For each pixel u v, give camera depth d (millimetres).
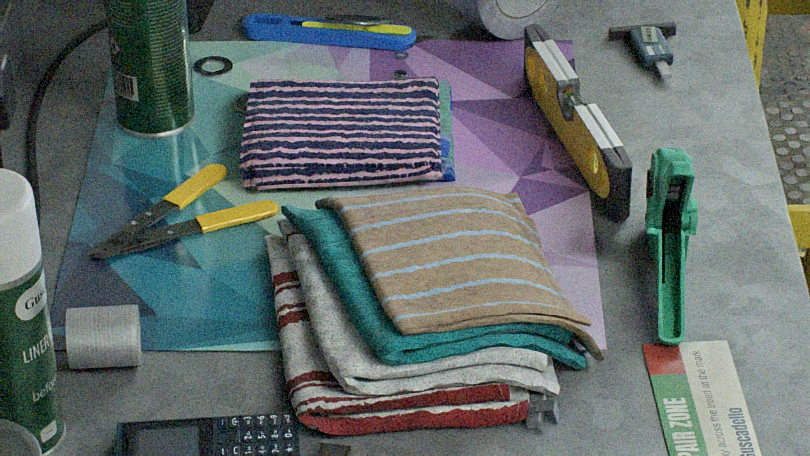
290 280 1508
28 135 1698
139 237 1567
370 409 1385
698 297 1517
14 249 1281
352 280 1454
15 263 1287
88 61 1805
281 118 1665
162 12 1637
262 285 1532
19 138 1704
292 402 1396
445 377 1397
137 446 1367
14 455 1258
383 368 1390
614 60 1798
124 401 1426
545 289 1455
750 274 1539
